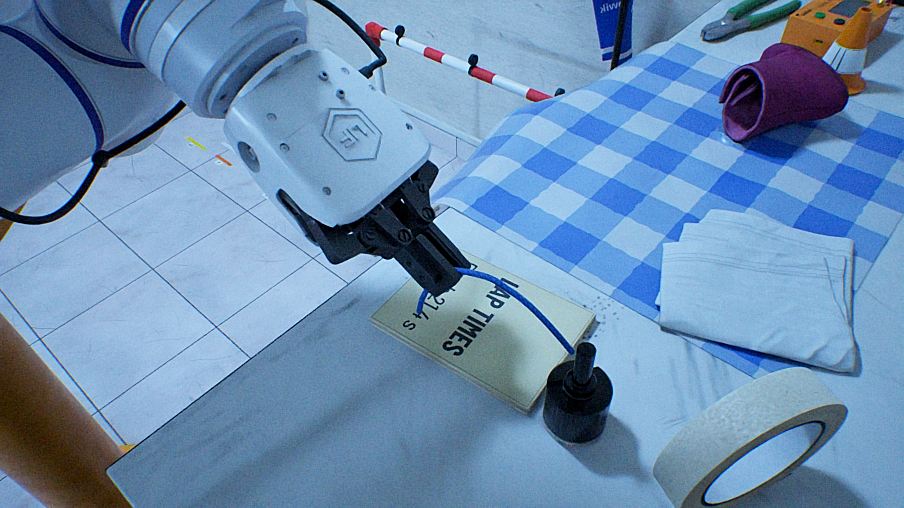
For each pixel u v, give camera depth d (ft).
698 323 1.570
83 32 1.314
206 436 1.449
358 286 1.756
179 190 6.313
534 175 2.059
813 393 1.071
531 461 1.375
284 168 1.191
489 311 1.639
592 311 1.627
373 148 1.286
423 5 5.652
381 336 1.630
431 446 1.409
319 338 1.634
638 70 2.483
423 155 1.350
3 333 2.185
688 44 2.636
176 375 4.748
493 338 1.578
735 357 1.538
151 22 1.166
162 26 1.164
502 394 1.465
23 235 5.933
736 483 1.266
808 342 1.513
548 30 4.871
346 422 1.460
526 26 4.994
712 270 1.690
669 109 2.292
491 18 5.194
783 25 2.718
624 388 1.493
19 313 5.249
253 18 1.179
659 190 1.979
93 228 5.962
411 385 1.523
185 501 1.343
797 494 1.301
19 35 1.331
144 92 1.516
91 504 2.766
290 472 1.379
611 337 1.599
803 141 2.123
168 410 4.538
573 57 4.854
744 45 2.611
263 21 1.186
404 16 5.907
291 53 1.230
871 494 1.295
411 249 1.325
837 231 1.825
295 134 1.208
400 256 1.340
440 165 6.426
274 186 1.238
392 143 1.317
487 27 5.280
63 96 1.348
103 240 5.839
